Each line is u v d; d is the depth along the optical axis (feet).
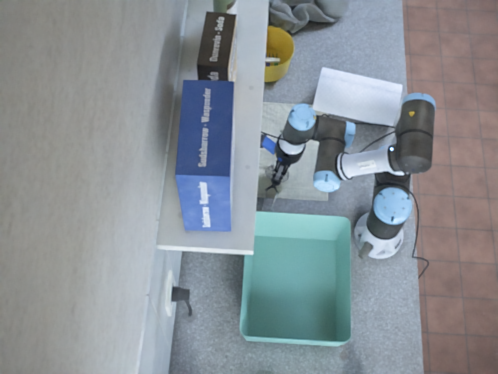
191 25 4.967
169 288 4.848
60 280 2.187
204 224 4.121
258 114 4.625
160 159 4.244
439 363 8.313
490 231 9.152
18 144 1.731
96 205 2.617
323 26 6.888
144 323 3.921
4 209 1.662
